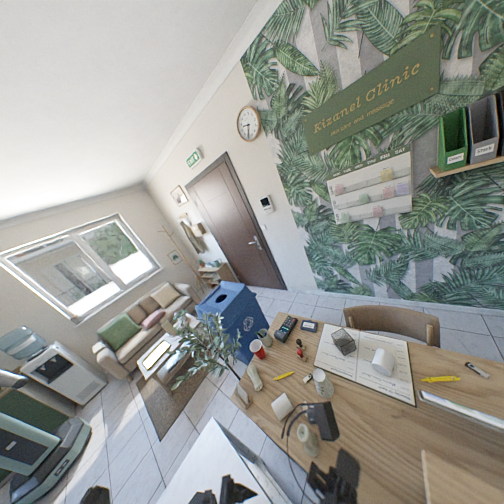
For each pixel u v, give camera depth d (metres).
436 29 0.755
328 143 1.216
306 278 2.172
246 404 0.786
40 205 2.104
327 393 0.678
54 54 0.779
